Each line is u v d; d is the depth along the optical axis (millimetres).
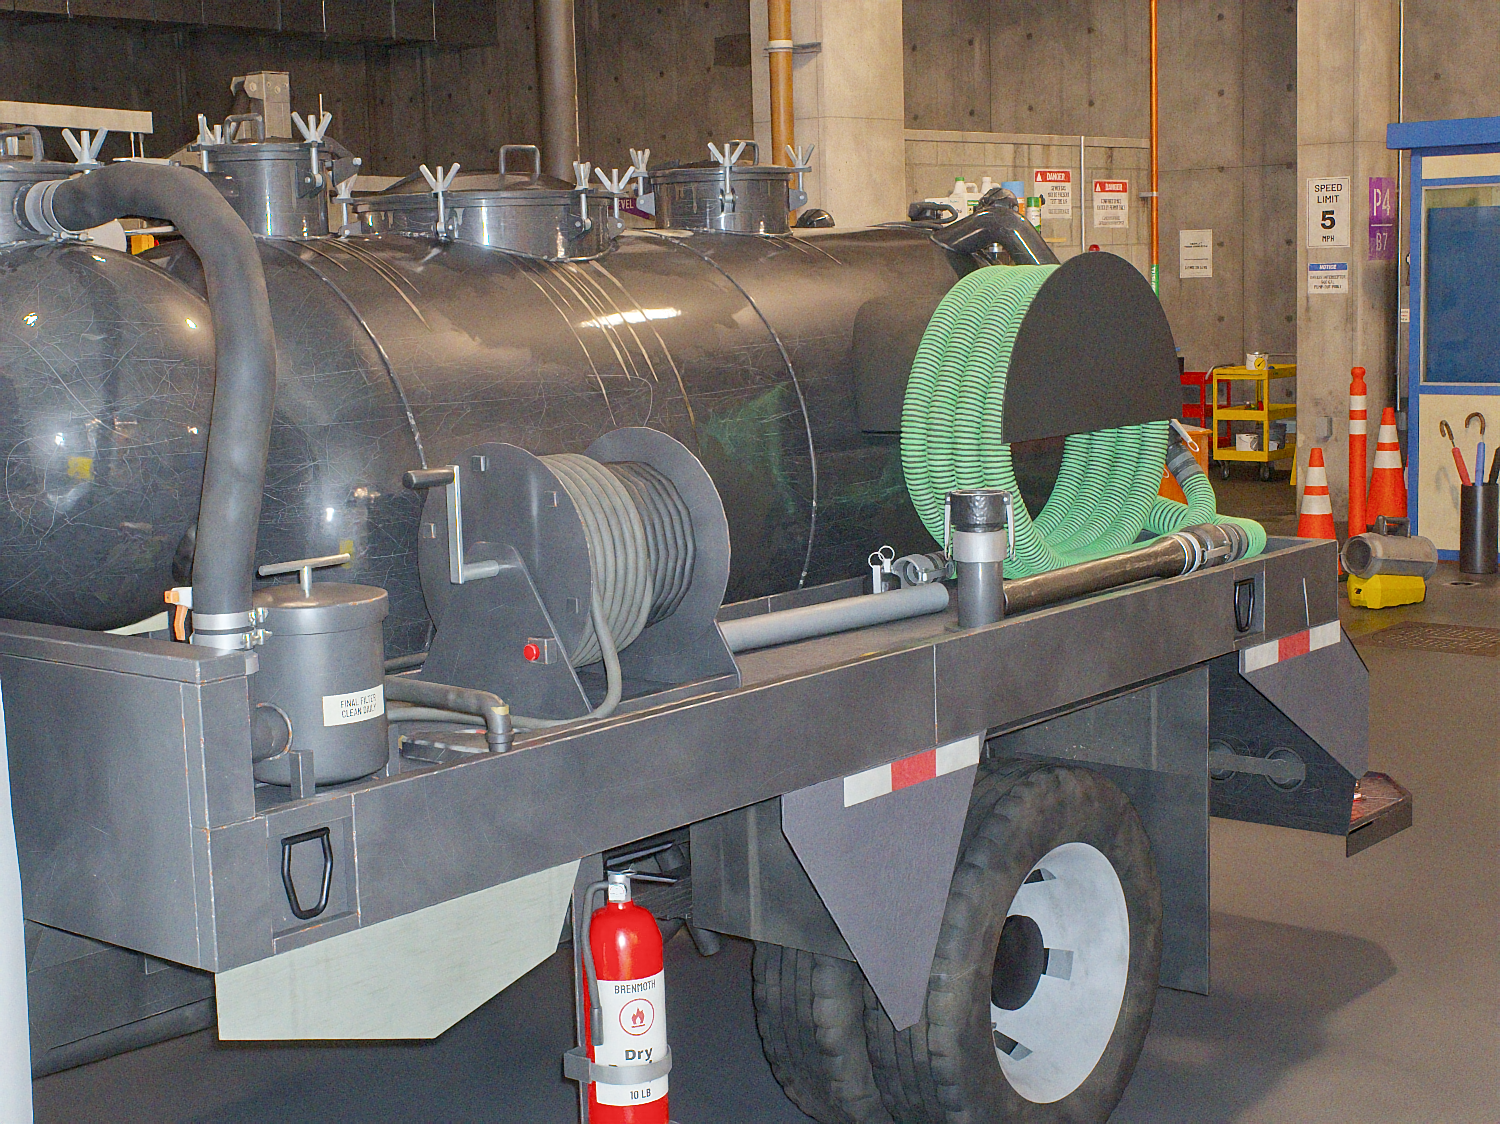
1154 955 4694
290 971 2890
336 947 2946
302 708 3020
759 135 10438
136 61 22255
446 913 3093
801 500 4725
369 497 3854
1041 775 4367
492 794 3146
